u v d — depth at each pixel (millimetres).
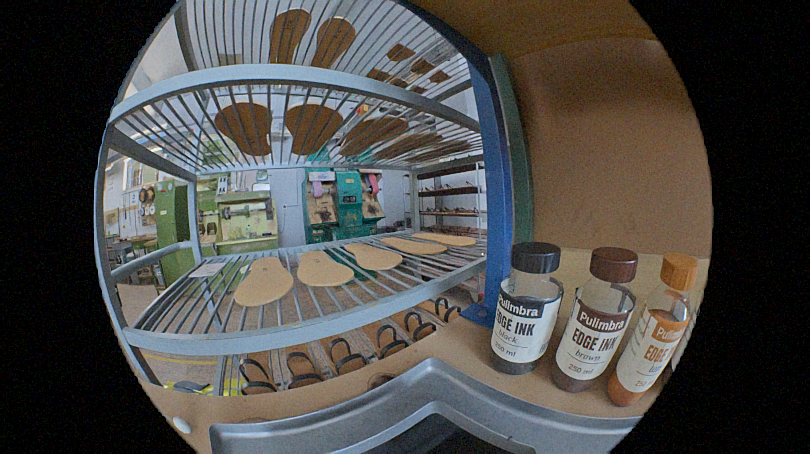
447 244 488
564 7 65
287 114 225
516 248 143
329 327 165
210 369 550
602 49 98
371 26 1902
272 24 187
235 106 150
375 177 2918
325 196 2502
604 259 79
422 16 141
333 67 2812
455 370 134
